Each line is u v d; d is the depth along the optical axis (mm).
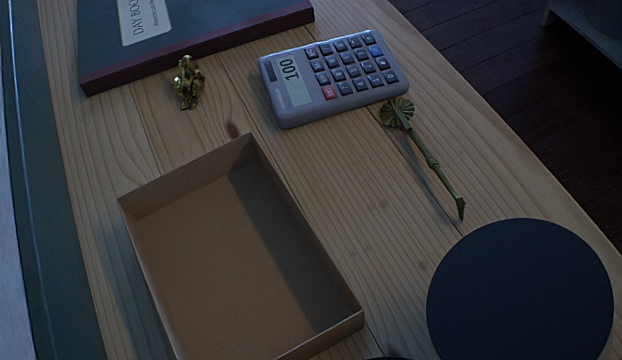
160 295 418
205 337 409
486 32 1850
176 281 442
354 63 545
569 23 1692
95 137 556
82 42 623
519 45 1792
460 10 1937
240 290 429
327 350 392
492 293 308
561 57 1734
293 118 511
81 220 495
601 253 401
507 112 1627
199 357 400
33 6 697
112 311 434
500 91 1681
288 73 544
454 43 1837
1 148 425
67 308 375
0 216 367
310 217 462
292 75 542
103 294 445
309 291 420
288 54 562
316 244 422
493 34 1839
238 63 591
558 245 300
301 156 502
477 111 505
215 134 534
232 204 480
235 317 416
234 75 580
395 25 593
